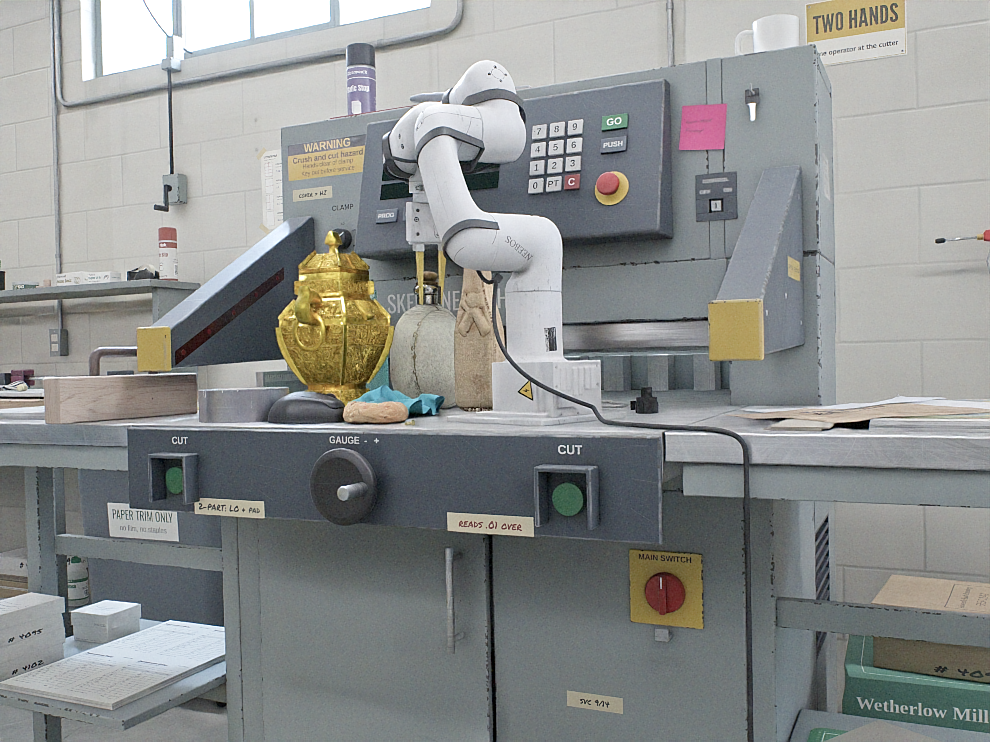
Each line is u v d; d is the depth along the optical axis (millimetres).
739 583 1333
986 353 2393
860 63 2505
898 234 2475
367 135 1841
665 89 1590
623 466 1100
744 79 1566
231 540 1734
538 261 1304
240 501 1349
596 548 1425
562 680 1455
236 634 1734
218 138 3462
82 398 1526
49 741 1929
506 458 1165
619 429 1142
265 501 1330
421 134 1343
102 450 1497
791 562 1466
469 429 1200
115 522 2738
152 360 1574
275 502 1322
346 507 1225
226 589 1742
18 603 1833
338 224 1925
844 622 1283
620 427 1173
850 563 2547
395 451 1234
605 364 2278
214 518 2607
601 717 1428
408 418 1445
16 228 3947
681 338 1727
